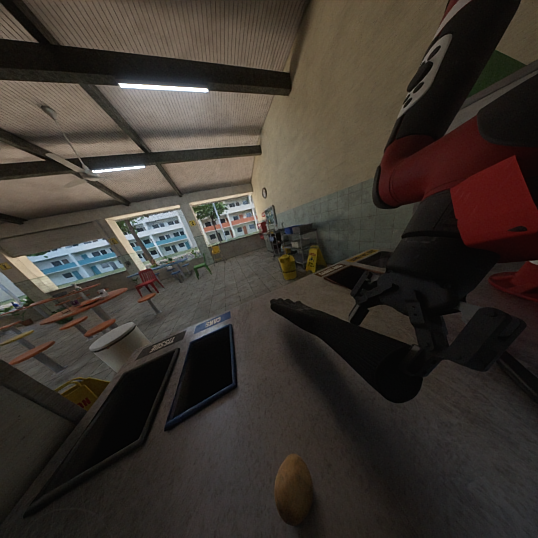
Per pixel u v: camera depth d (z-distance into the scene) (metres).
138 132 2.549
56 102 1.777
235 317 0.499
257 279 2.871
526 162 0.097
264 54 1.872
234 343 0.383
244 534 0.137
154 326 2.067
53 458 0.232
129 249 4.737
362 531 0.125
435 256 0.127
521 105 0.102
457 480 0.136
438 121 0.197
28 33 1.227
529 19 0.647
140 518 0.159
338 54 1.401
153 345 0.459
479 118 0.123
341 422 0.194
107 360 1.051
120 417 0.319
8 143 1.951
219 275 3.880
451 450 0.153
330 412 0.206
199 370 0.404
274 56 1.920
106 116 2.124
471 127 0.128
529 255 0.101
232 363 0.315
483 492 0.128
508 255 0.108
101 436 0.274
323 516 0.136
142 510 0.164
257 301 0.568
